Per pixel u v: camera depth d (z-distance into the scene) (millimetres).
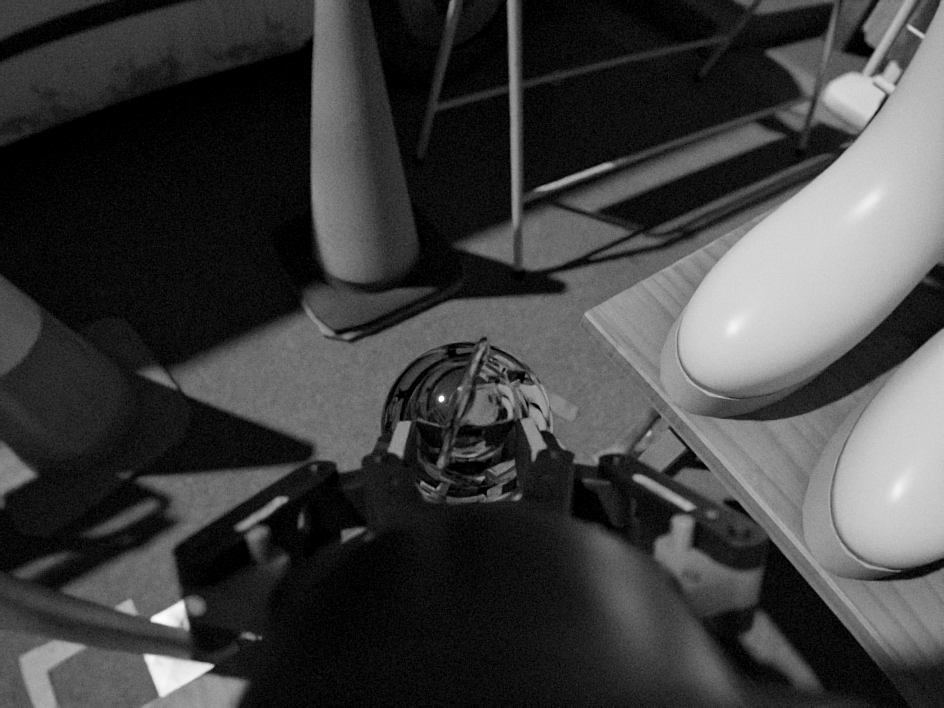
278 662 57
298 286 1174
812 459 312
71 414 845
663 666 50
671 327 355
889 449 250
